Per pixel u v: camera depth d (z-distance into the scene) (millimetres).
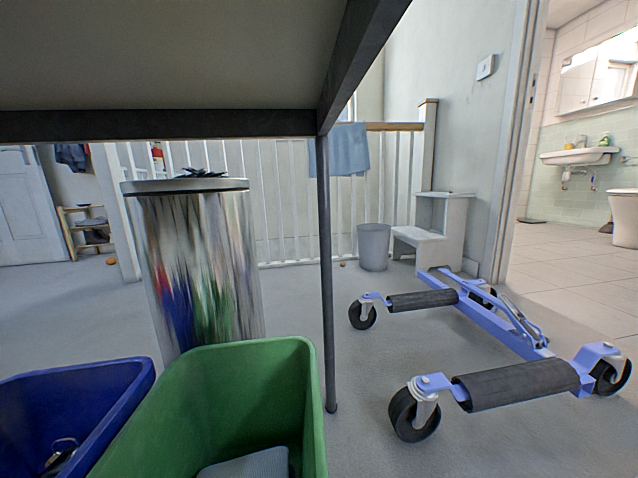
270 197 2383
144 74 251
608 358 518
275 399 476
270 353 465
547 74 2573
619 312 883
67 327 967
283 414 481
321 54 231
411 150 1558
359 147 1486
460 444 469
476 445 466
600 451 442
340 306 1032
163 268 445
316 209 2493
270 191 2369
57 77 246
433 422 482
